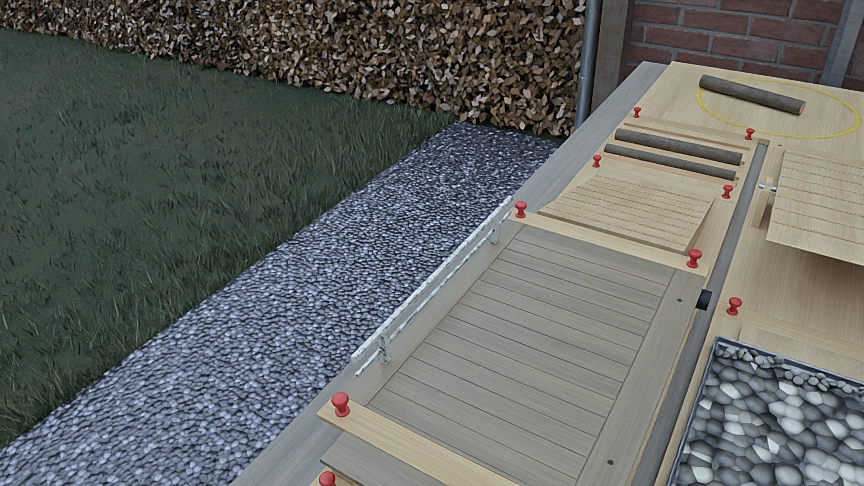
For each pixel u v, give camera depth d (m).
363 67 3.282
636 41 2.097
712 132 1.177
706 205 0.925
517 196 1.023
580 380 0.561
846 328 0.709
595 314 0.636
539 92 2.865
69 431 1.528
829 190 0.866
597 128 1.239
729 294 0.772
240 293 1.983
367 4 3.140
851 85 1.797
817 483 0.535
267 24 3.566
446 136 2.930
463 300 0.664
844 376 0.627
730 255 0.860
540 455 0.495
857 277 0.787
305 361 1.713
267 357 1.732
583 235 0.760
